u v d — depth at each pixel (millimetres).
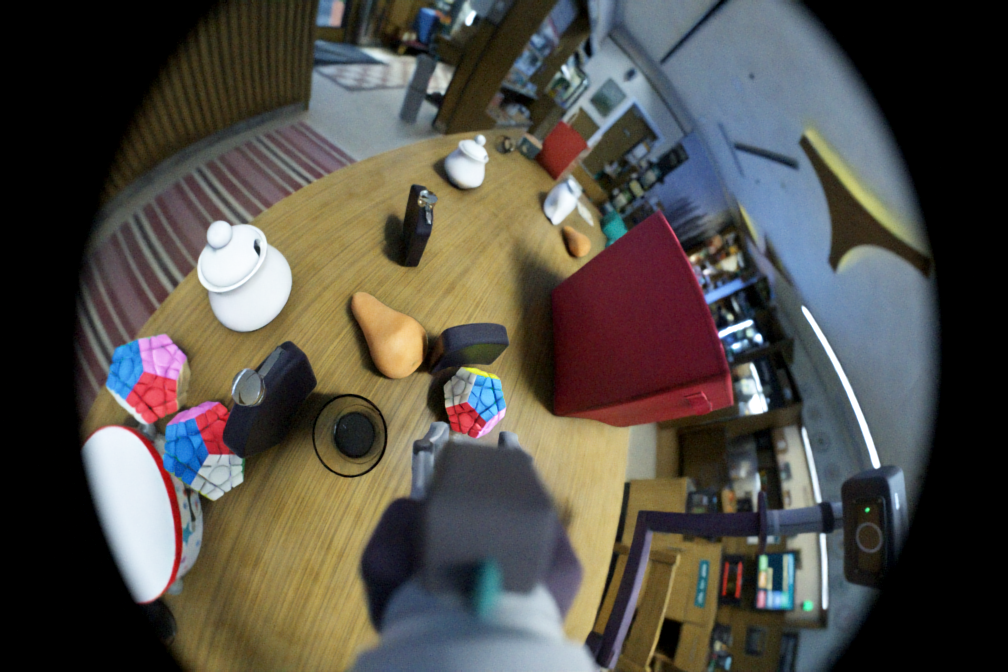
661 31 1070
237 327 118
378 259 266
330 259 223
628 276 302
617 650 130
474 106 1437
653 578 456
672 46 1172
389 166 319
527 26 804
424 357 233
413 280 292
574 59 1996
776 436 1813
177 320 82
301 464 151
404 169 339
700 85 1373
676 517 208
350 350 216
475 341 207
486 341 213
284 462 140
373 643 114
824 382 1361
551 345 429
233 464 87
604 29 1617
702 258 4115
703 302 193
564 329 408
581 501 355
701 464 2552
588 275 384
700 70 1133
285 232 187
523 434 326
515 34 872
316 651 76
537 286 462
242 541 84
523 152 702
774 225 1731
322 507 150
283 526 118
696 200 3452
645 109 2657
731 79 820
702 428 2784
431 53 930
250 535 92
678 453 2996
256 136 581
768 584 473
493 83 1239
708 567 731
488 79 1217
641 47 1753
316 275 207
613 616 166
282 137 704
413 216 249
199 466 58
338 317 216
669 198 3764
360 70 1289
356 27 1142
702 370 183
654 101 2456
